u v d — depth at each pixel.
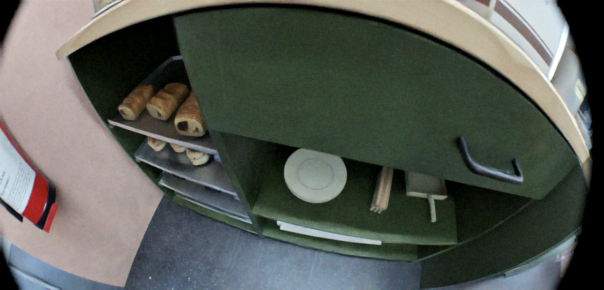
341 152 0.213
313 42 0.129
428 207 0.526
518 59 0.060
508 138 0.115
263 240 0.812
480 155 0.149
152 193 0.834
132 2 0.110
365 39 0.116
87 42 0.152
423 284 0.603
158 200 0.885
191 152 0.520
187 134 0.380
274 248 0.790
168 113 0.410
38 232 0.172
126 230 0.648
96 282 0.515
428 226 0.486
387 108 0.153
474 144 0.143
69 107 0.330
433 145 0.165
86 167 0.436
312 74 0.150
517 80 0.071
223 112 0.213
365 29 0.110
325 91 0.159
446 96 0.123
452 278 0.441
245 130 0.227
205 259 0.738
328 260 0.754
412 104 0.141
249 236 0.821
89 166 0.450
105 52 0.340
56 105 0.272
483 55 0.079
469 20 0.068
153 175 0.675
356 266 0.729
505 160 0.135
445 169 0.184
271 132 0.218
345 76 0.143
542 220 0.134
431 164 0.185
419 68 0.116
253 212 0.536
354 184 0.591
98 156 0.492
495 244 0.302
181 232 0.807
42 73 0.182
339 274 0.711
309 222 0.518
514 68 0.067
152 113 0.417
